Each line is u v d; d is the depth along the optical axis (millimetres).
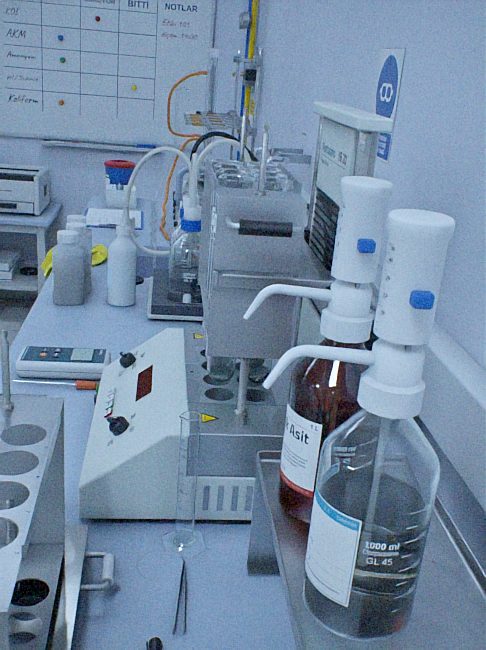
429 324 550
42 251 3905
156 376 1144
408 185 1273
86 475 983
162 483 975
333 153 1039
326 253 1055
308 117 2195
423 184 1200
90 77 4047
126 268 1808
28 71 4006
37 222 3817
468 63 1042
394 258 535
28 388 1367
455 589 693
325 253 1096
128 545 958
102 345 1594
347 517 581
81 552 874
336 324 713
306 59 2268
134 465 961
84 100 4088
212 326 940
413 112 1264
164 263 2483
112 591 874
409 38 1303
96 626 820
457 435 905
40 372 1395
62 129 4133
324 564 610
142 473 966
